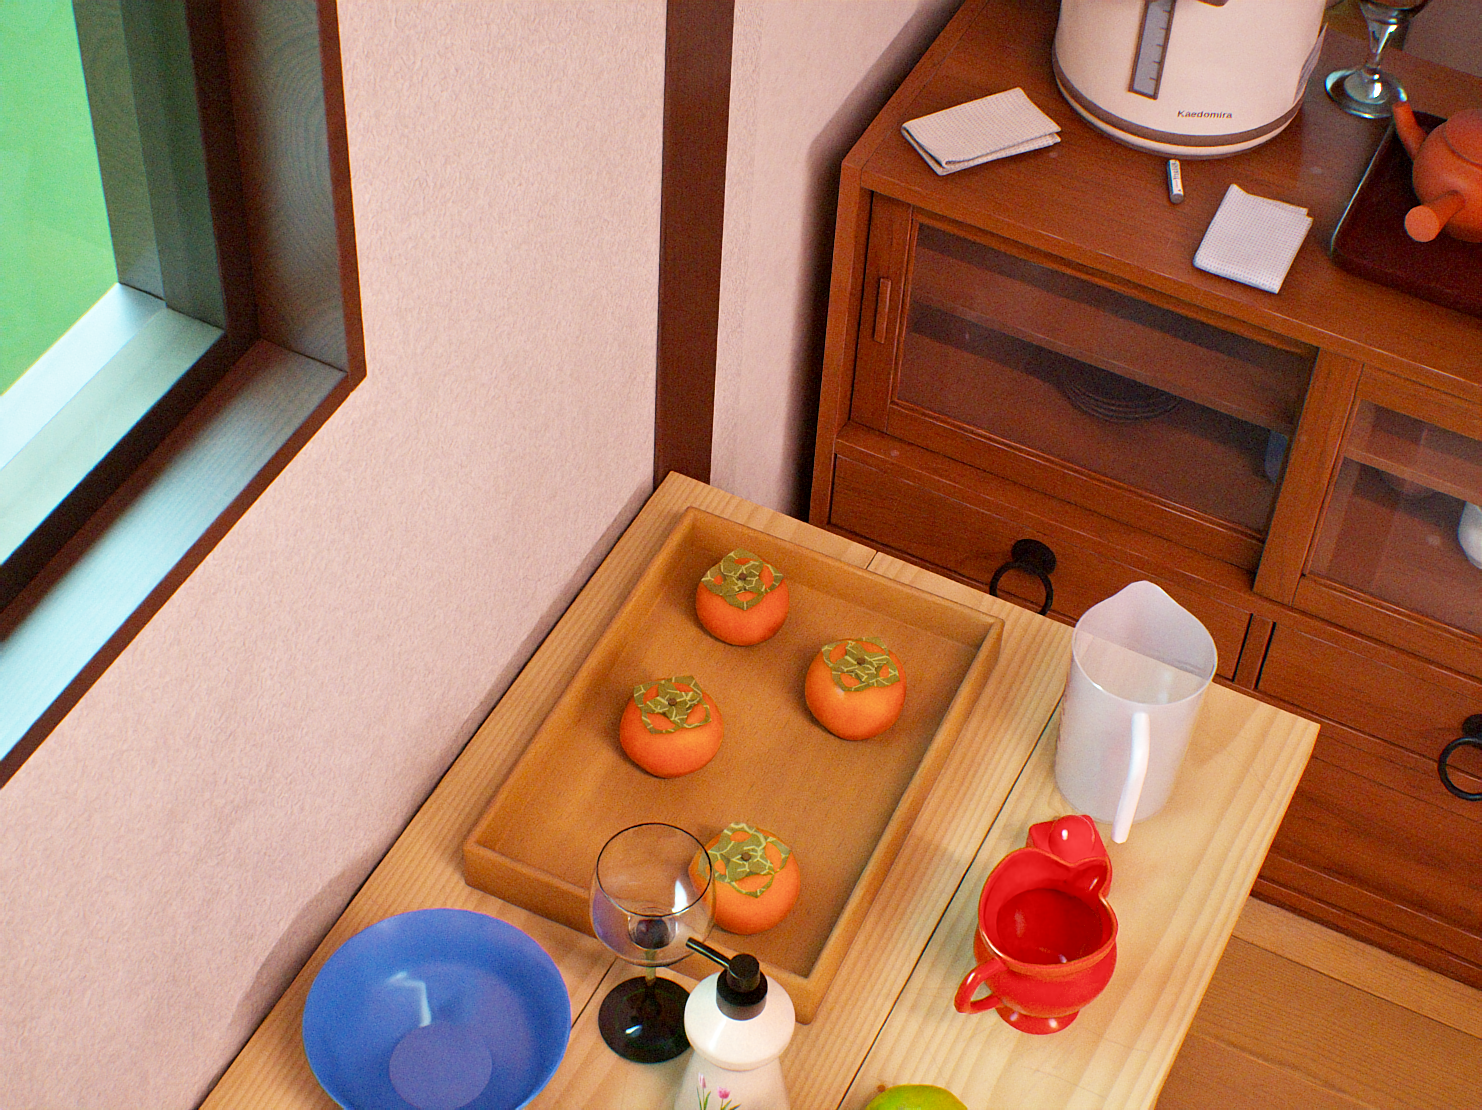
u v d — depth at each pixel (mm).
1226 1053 2355
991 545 2265
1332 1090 2321
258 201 1397
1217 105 2026
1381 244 2000
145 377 1406
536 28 1533
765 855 1718
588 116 1653
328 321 1437
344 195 1375
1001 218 2010
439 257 1526
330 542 1532
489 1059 1664
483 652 1831
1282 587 2138
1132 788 1721
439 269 1532
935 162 2042
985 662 1869
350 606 1592
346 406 1485
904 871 1790
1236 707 1903
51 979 1405
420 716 1765
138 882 1460
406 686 1722
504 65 1511
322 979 1637
